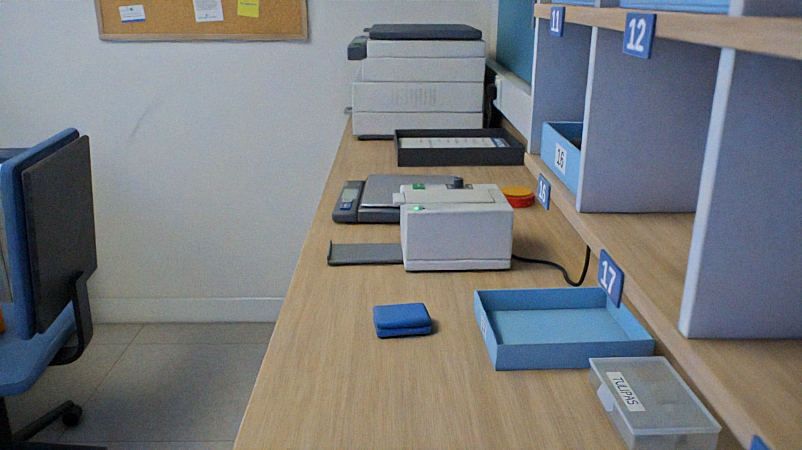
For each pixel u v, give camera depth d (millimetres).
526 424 672
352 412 691
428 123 1949
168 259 2679
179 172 2559
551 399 714
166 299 2726
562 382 745
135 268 2690
